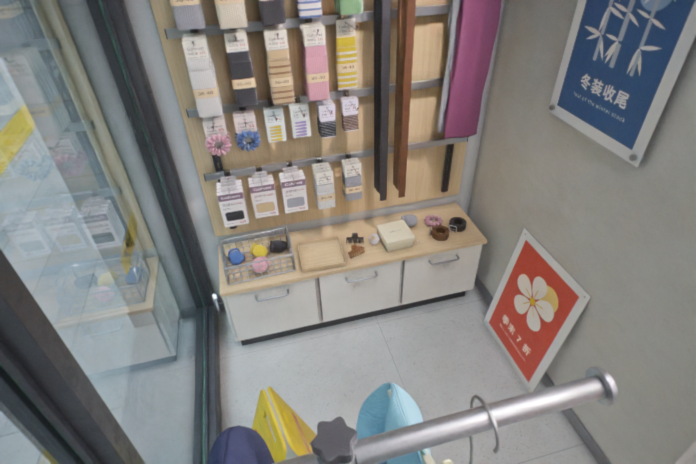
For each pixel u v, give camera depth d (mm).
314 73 1548
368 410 745
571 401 360
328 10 1594
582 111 1426
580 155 1501
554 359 1858
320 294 2027
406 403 631
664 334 1302
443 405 1891
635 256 1352
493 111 1974
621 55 1247
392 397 645
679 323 1247
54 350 634
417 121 1961
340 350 2128
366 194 2128
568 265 1663
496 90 1922
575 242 1602
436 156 2101
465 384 1967
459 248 2059
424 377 2000
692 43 1076
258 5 1435
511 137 1874
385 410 720
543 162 1698
